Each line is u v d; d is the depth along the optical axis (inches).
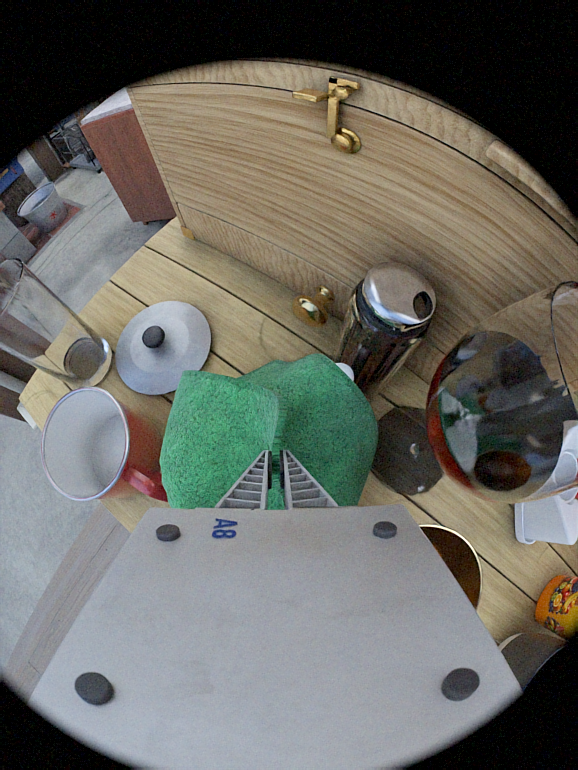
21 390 14.91
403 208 5.48
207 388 8.36
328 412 8.23
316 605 2.12
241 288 12.56
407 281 6.25
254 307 12.46
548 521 7.97
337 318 12.00
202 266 12.92
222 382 8.30
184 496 7.49
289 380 8.45
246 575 2.49
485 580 9.81
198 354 11.69
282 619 2.00
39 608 38.17
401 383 11.45
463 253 5.40
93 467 11.43
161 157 8.21
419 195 4.86
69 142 51.14
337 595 2.21
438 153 3.61
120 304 12.87
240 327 12.23
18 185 43.20
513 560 9.83
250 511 3.56
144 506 11.21
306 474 6.04
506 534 10.08
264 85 3.90
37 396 12.38
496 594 9.62
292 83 3.60
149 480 8.65
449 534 5.65
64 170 58.54
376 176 5.10
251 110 4.83
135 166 32.98
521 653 7.05
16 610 38.22
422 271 6.83
